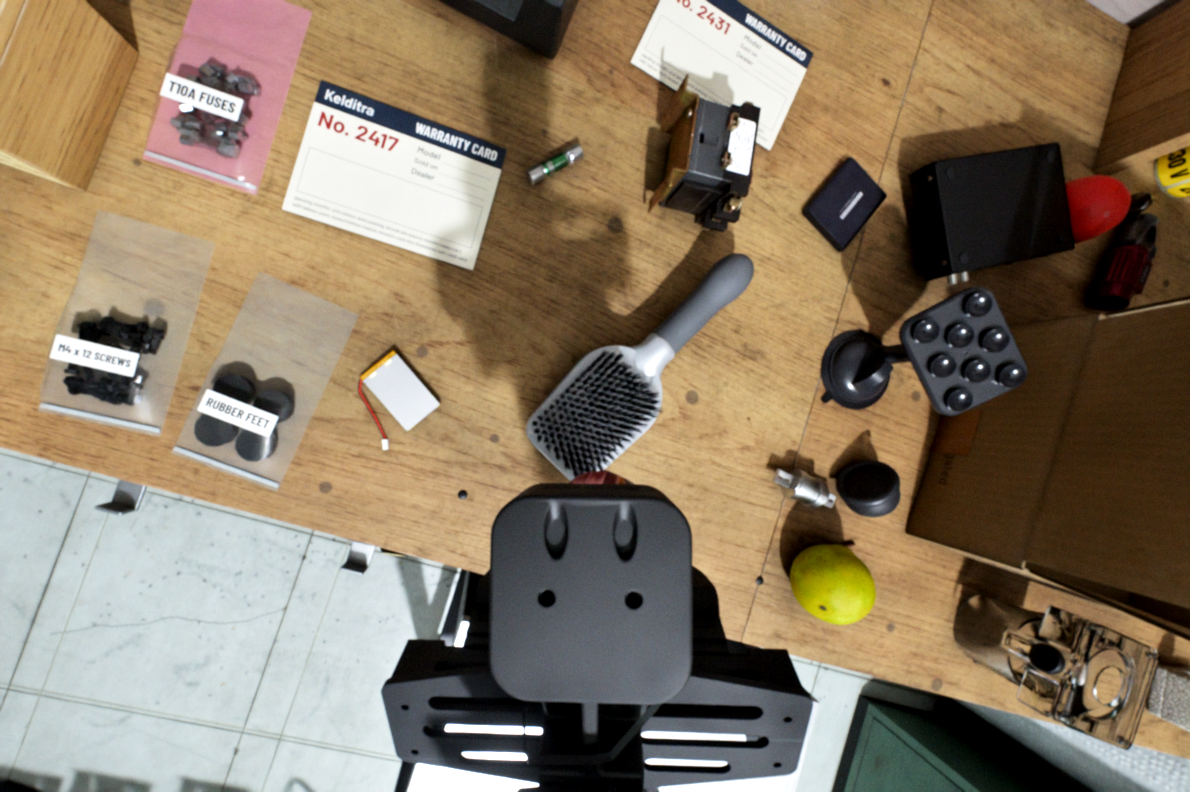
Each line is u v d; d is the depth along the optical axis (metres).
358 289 0.393
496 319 0.414
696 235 0.447
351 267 0.392
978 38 0.504
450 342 0.407
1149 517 0.315
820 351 0.472
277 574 1.165
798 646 0.470
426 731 0.175
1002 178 0.456
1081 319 0.404
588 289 0.429
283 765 1.171
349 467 0.393
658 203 0.440
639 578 0.108
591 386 0.385
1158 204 0.552
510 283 0.416
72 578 1.087
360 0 0.392
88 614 1.093
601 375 0.386
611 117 0.431
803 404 0.469
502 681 0.108
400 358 0.393
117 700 1.105
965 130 0.502
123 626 1.106
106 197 0.360
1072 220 0.473
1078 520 0.354
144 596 1.113
